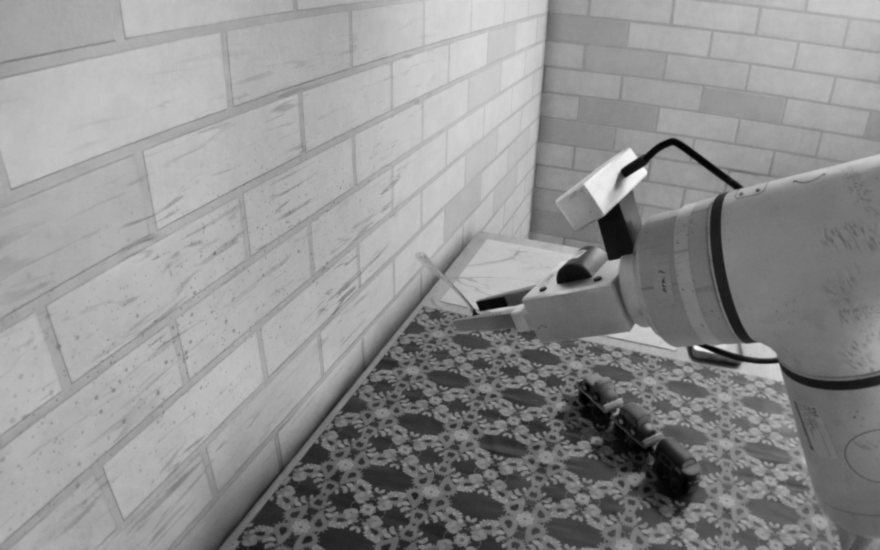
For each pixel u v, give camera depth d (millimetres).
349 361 867
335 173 728
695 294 359
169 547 549
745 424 782
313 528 630
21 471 382
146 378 489
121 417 467
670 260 370
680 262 364
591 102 1722
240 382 621
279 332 677
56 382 401
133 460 487
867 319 305
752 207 341
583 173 1824
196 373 551
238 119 539
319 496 670
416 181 977
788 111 1531
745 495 672
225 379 596
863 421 328
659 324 385
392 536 625
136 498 497
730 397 833
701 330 370
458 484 692
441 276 584
